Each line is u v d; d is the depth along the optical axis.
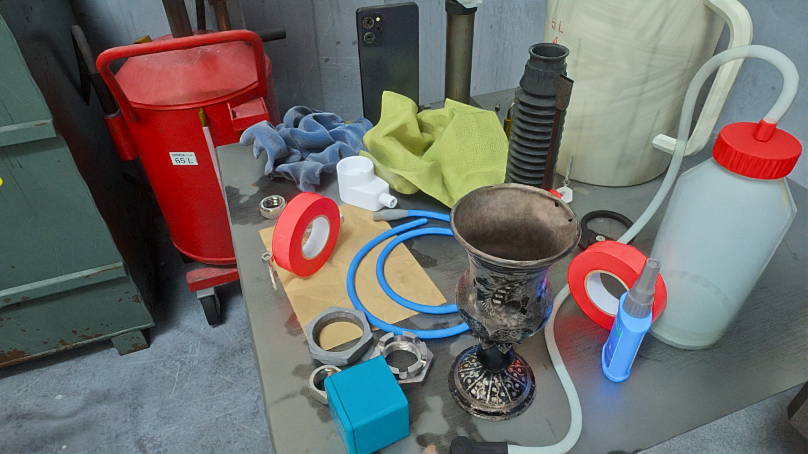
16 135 1.061
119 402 1.410
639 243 0.533
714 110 0.487
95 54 1.617
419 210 0.568
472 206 0.335
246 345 1.543
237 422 1.356
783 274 0.495
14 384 1.461
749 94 0.640
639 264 0.404
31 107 1.060
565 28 0.531
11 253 1.227
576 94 0.554
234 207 0.596
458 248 0.534
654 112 0.540
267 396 0.410
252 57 1.314
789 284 0.485
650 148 0.572
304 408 0.401
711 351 0.431
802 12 0.561
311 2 1.746
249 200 0.605
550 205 0.331
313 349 0.425
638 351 0.433
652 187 0.604
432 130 0.675
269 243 0.546
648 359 0.427
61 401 1.416
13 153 1.100
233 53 1.274
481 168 0.631
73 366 1.502
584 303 0.457
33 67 1.048
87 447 1.315
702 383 0.409
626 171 0.588
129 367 1.494
